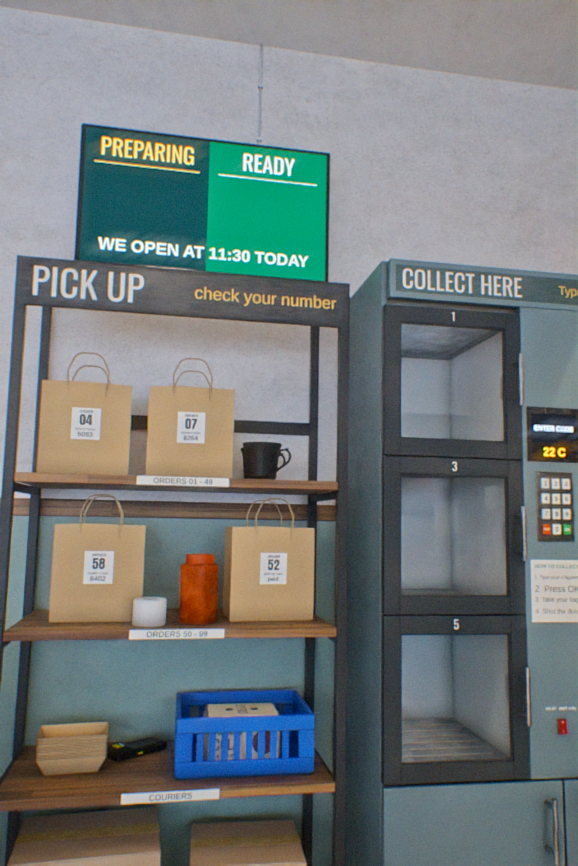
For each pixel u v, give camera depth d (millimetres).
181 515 2032
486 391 1947
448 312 1745
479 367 1997
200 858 1692
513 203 2359
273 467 1800
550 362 1783
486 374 1952
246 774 1679
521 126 2398
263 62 2248
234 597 1769
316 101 2267
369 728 1697
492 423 1904
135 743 1857
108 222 1975
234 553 1779
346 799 1873
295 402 2140
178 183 2026
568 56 2281
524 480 1733
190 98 2188
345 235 2233
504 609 1683
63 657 1936
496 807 1626
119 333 2065
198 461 1784
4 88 2084
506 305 1779
